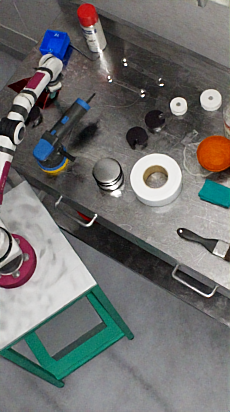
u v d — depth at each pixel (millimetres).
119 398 3022
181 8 2340
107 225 2474
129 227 2317
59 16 2651
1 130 2094
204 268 2231
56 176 2422
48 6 2918
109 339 2965
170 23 2470
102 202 2362
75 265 2343
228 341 3031
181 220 2297
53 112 2510
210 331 3059
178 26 2456
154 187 2351
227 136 2331
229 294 2306
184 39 2512
